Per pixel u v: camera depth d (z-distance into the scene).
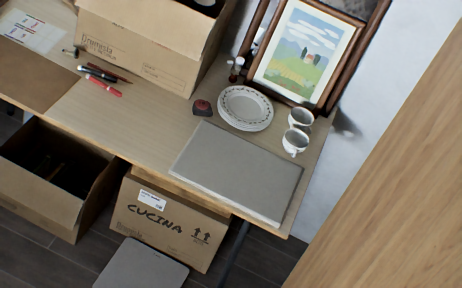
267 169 2.132
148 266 2.656
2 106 3.036
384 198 1.203
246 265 2.833
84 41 2.250
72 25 2.356
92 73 2.203
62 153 2.799
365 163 1.606
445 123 1.032
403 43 2.245
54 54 2.225
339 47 2.260
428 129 1.125
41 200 2.490
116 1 2.072
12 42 2.198
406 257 0.831
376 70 2.345
